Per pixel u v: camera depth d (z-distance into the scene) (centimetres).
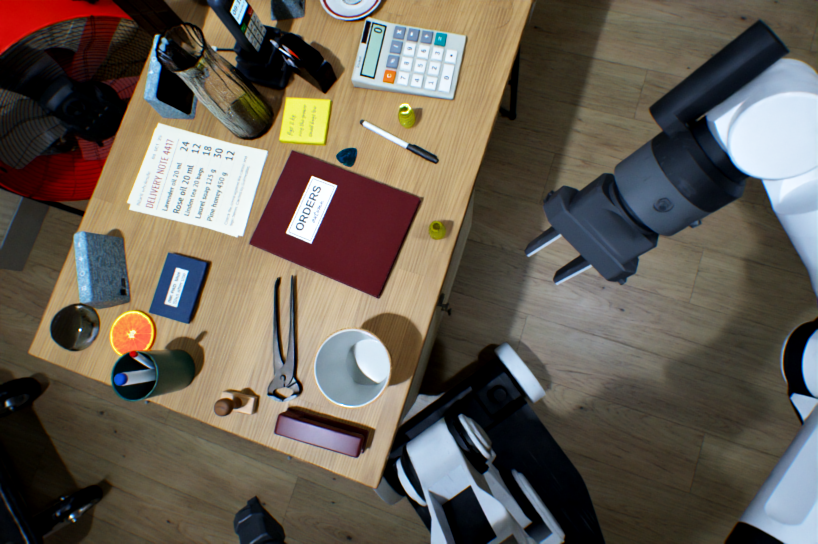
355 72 74.5
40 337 77.6
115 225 78.9
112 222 79.1
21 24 110.2
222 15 65.4
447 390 157.7
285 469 160.4
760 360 147.6
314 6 80.4
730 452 144.9
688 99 39.0
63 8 114.7
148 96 73.6
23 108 134.8
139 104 81.7
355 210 72.5
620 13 169.3
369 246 71.4
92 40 132.5
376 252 71.1
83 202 184.7
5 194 169.1
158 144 79.9
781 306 149.1
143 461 166.8
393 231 71.3
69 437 171.5
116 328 75.6
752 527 39.3
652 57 165.6
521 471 135.6
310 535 156.4
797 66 37.5
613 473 148.0
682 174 39.8
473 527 85.5
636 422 149.3
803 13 161.5
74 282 78.3
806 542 36.3
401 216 71.5
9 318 181.3
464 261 163.3
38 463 171.5
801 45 160.0
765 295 150.1
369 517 154.9
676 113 39.9
